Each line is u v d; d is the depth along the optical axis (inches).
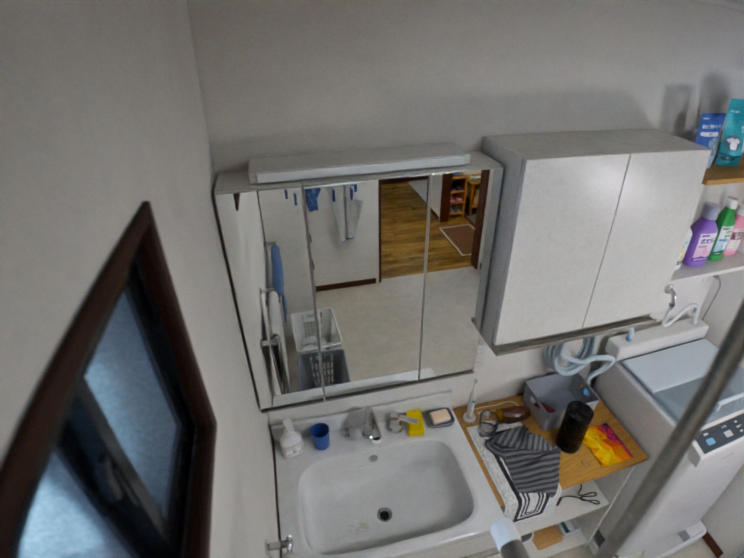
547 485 57.68
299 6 37.67
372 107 43.89
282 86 40.86
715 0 45.44
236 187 39.47
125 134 17.80
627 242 49.07
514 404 71.86
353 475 64.28
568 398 72.35
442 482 63.71
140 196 19.09
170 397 22.95
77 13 13.35
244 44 38.21
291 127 43.01
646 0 44.23
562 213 44.61
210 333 30.93
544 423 65.84
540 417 66.72
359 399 65.04
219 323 35.04
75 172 12.77
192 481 22.61
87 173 13.67
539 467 60.24
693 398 7.98
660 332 70.11
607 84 48.53
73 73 12.99
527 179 41.50
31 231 9.98
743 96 53.96
